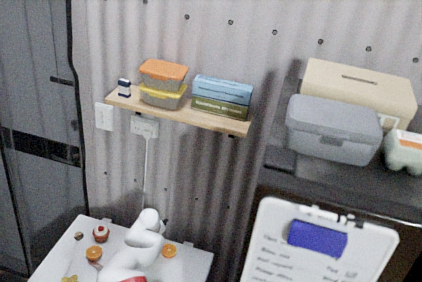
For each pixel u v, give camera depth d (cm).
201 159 169.9
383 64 128.3
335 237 80.1
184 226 191.8
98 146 180.2
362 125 91.7
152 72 136.1
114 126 171.9
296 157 91.7
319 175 90.4
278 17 129.0
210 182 174.0
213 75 147.5
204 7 134.4
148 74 136.7
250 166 164.1
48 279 161.9
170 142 169.5
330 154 94.8
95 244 179.4
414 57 124.1
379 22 121.7
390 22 122.2
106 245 179.6
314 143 93.9
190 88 153.0
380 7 119.3
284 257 90.3
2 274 252.2
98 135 176.9
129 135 171.9
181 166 174.5
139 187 186.7
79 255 173.5
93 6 145.4
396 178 92.9
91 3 144.6
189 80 151.0
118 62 155.7
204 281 169.9
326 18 125.2
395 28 121.8
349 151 93.0
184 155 171.2
